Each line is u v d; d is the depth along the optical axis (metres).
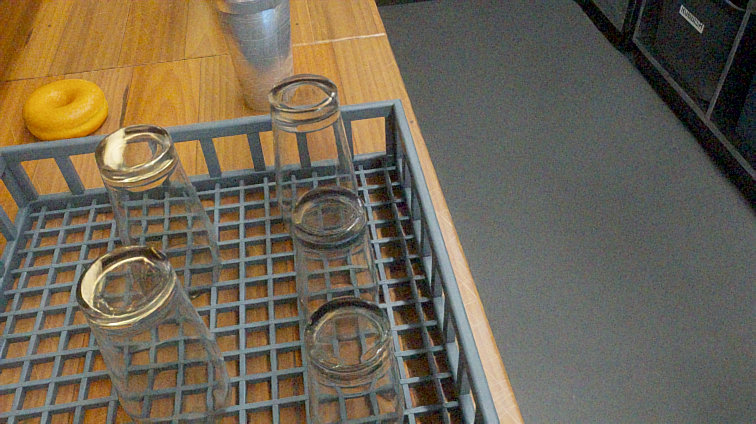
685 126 2.197
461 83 2.431
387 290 0.571
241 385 0.510
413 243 0.625
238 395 0.516
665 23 2.222
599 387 1.520
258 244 0.625
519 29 2.695
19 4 1.017
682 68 2.167
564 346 1.603
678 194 1.966
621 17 2.423
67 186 0.704
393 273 0.599
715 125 1.996
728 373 1.533
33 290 0.587
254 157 0.666
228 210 0.656
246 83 0.758
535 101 2.332
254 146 0.656
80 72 0.871
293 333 0.557
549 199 1.973
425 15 2.810
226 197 0.682
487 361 0.530
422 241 0.574
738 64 1.888
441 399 0.494
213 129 0.633
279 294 0.587
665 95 2.309
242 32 0.700
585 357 1.578
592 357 1.578
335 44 0.893
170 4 0.997
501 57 2.548
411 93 2.398
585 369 1.555
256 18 0.688
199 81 0.841
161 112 0.795
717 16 1.938
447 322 0.500
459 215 1.939
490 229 1.894
